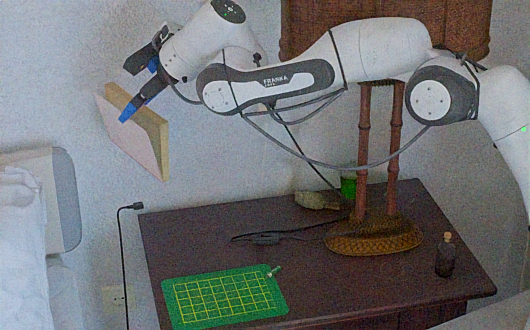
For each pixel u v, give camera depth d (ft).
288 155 7.463
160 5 6.611
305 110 7.295
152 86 5.942
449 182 7.955
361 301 6.298
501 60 7.469
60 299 6.488
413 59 5.234
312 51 5.359
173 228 7.092
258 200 7.422
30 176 6.296
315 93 7.240
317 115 7.341
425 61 5.341
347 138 7.508
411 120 7.560
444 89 4.997
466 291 6.373
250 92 5.447
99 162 7.118
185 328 6.063
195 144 7.227
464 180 7.981
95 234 7.426
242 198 7.567
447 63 5.166
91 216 7.336
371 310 6.228
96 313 7.809
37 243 5.873
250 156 7.390
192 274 6.586
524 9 7.284
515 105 5.044
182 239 6.963
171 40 5.809
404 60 5.241
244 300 6.309
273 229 7.064
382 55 5.252
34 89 6.709
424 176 7.865
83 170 7.121
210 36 5.603
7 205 5.873
